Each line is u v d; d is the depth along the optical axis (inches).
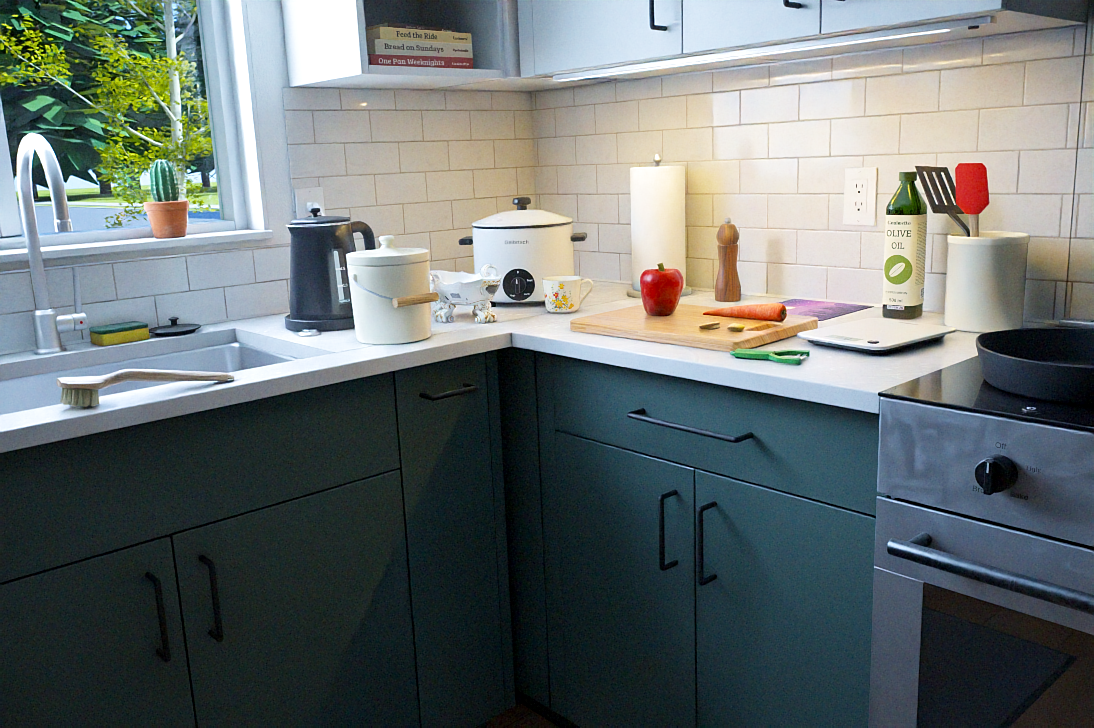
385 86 86.62
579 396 68.53
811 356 58.22
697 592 63.11
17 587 51.57
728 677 62.33
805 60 76.04
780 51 65.94
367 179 89.03
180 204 77.66
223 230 84.19
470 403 71.08
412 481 68.43
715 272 86.52
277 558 61.94
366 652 67.71
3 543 50.81
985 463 43.64
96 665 54.99
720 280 80.57
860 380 51.76
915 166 67.63
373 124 88.69
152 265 76.84
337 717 66.77
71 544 53.16
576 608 73.01
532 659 78.52
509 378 74.31
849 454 52.59
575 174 97.88
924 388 48.74
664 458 63.26
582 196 97.67
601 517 69.01
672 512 63.56
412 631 70.62
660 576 65.48
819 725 57.41
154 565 56.51
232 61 82.14
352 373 62.30
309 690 64.93
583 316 76.32
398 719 70.46
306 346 68.88
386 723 69.76
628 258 94.34
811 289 79.30
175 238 77.54
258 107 81.40
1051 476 42.78
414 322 68.06
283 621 62.86
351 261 67.33
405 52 78.46
